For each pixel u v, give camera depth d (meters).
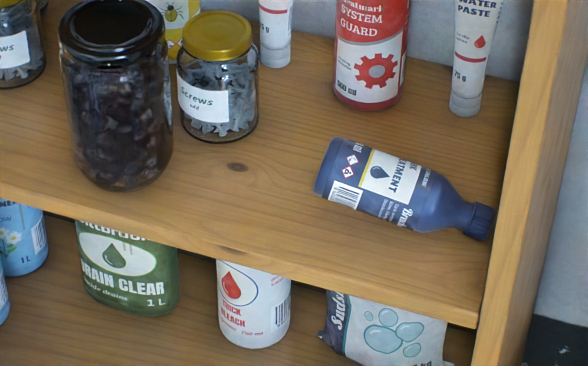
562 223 1.367
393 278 1.074
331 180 1.080
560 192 1.339
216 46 1.123
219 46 1.123
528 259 1.107
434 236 1.109
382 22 1.148
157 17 1.063
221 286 1.449
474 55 1.171
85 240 1.473
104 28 1.050
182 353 1.494
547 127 0.921
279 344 1.506
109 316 1.531
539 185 0.997
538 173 0.951
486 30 1.156
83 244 1.482
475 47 1.167
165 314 1.535
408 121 1.214
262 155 1.177
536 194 0.990
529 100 0.887
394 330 1.404
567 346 1.496
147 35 1.042
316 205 1.133
